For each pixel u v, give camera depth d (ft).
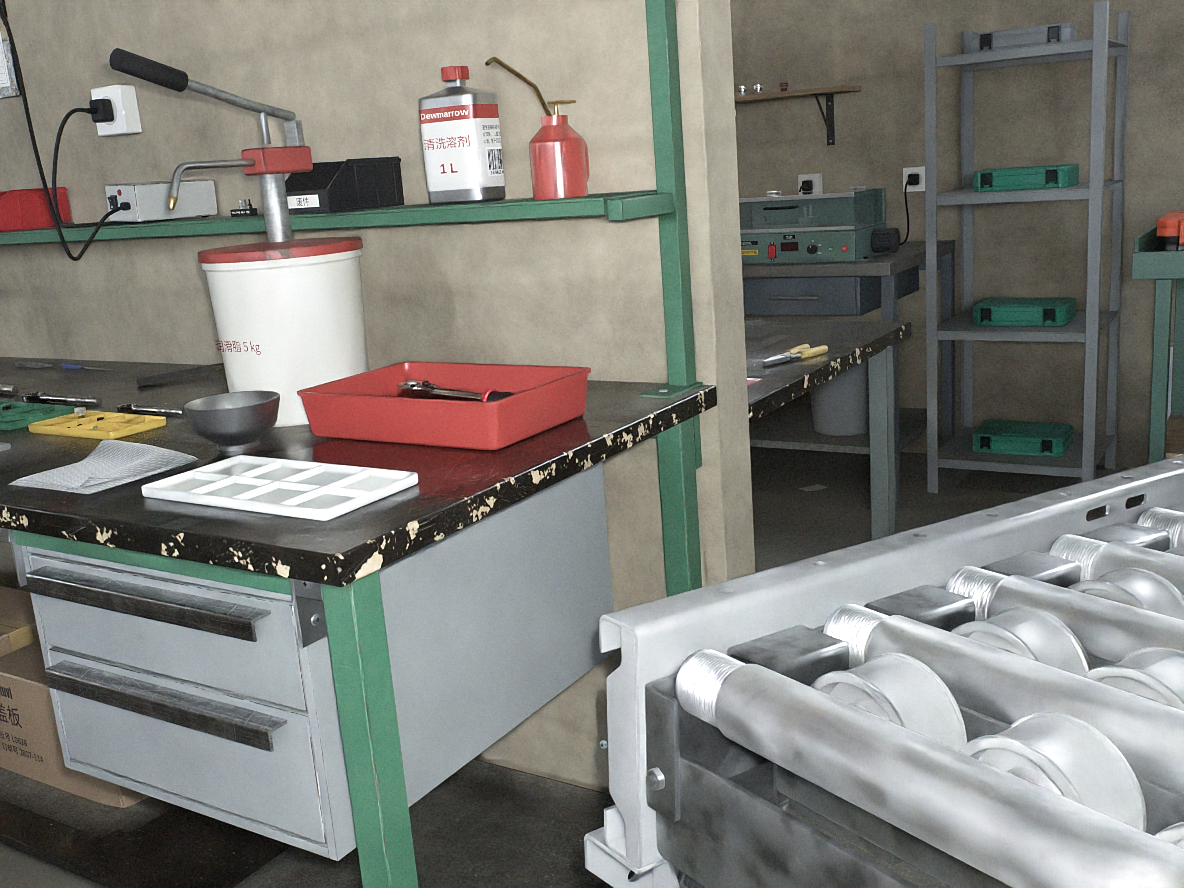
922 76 13.292
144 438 5.057
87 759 4.551
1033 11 12.524
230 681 3.937
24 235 6.846
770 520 12.220
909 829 2.296
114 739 4.412
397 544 3.476
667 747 2.783
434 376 5.249
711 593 3.056
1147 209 12.399
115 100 6.804
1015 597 3.268
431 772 4.256
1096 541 3.696
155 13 6.613
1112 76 12.273
